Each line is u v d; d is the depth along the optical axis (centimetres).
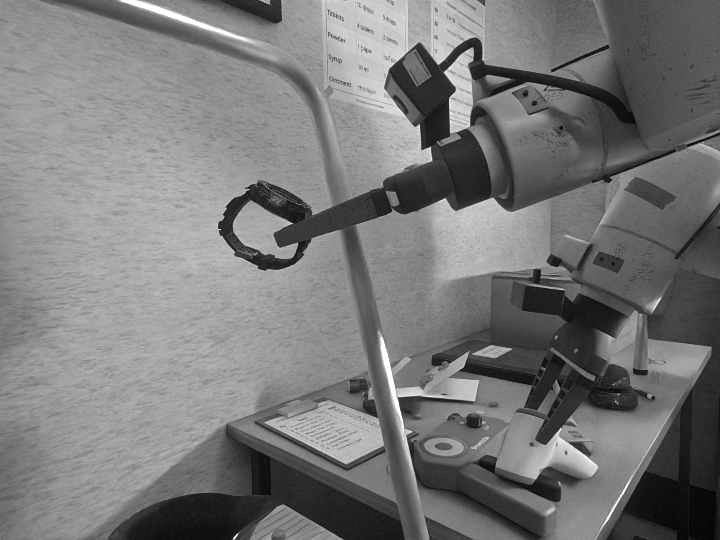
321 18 96.6
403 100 39.1
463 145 38.1
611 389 89.0
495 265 160.9
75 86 64.2
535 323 123.0
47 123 62.0
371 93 109.0
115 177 68.4
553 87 36.6
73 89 64.0
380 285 114.9
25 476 62.1
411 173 35.3
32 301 61.6
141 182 71.2
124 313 70.2
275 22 87.6
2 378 59.7
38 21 60.9
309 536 52.8
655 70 29.4
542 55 182.0
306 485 99.5
